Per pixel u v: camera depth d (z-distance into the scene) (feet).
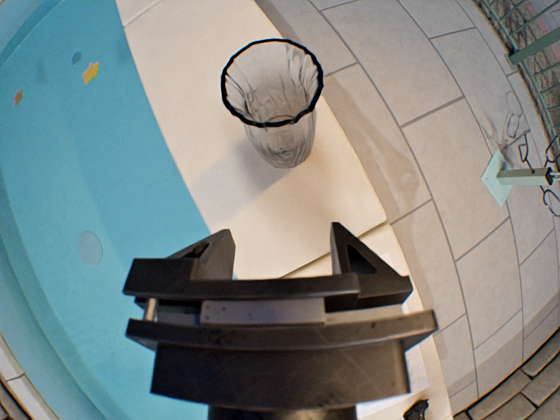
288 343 0.205
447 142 2.709
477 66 2.564
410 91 2.679
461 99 2.639
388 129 2.735
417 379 1.210
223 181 1.152
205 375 0.194
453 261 2.842
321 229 1.153
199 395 0.179
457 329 2.921
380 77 2.682
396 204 2.808
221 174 1.149
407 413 1.214
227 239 0.411
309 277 0.253
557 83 2.433
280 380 0.190
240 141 1.133
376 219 1.139
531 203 2.698
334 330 0.210
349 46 2.660
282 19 2.654
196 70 1.109
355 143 2.769
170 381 0.187
